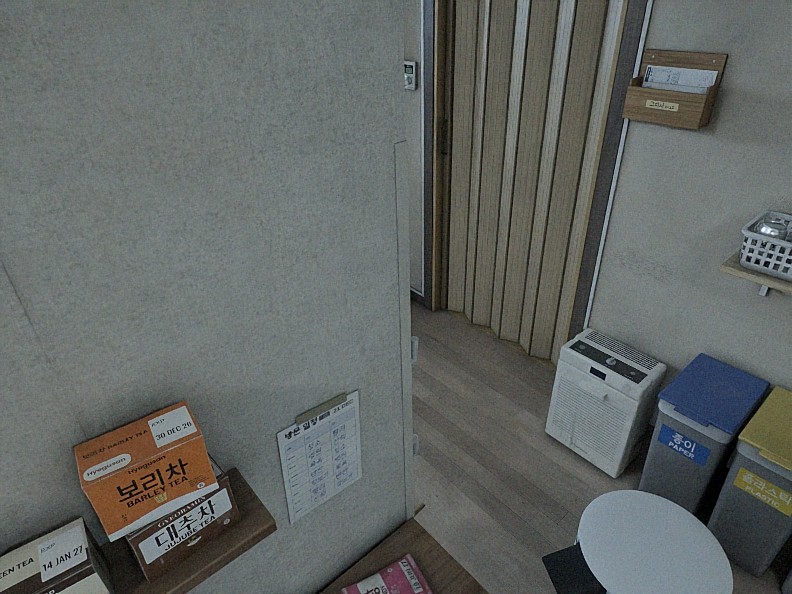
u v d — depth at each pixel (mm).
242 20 436
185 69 421
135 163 423
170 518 487
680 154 1649
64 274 419
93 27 370
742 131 1497
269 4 446
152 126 421
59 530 473
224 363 557
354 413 738
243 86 457
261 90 470
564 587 1058
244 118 469
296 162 522
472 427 2203
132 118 409
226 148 469
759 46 1396
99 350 461
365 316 679
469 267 2738
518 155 2208
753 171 1512
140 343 485
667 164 1691
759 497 1505
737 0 1396
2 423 430
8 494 456
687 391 1626
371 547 920
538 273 2351
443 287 2903
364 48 525
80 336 446
